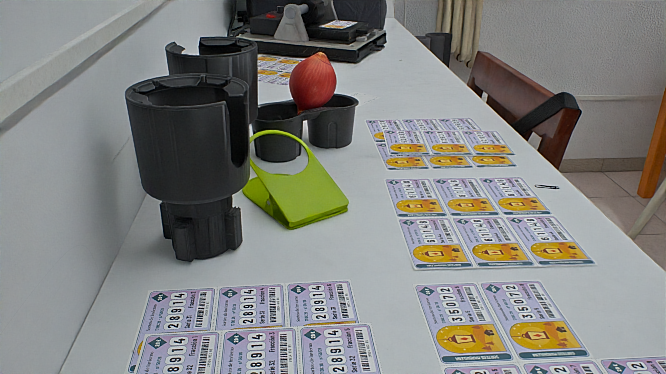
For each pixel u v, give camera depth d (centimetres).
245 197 71.8
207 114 49.9
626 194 257.8
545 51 252.5
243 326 49.2
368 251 60.6
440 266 57.9
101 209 55.3
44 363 41.8
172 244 59.8
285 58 140.7
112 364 44.9
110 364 44.9
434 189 74.4
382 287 54.7
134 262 58.1
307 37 140.6
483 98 258.7
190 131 50.0
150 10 72.5
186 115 49.2
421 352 46.6
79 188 49.6
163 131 49.9
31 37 40.9
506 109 105.1
